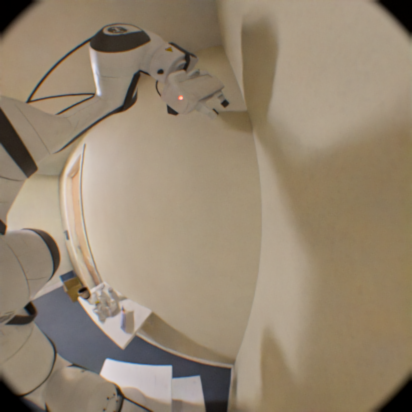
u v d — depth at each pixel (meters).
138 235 0.361
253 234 0.260
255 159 0.243
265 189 0.213
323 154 0.050
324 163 0.052
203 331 0.343
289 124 0.083
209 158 0.272
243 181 0.256
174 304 0.358
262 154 0.200
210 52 0.217
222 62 0.217
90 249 0.551
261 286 0.216
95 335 0.383
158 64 0.094
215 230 0.284
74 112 0.074
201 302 0.321
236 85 0.225
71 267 1.090
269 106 0.111
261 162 0.216
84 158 0.498
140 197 0.342
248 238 0.264
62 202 0.878
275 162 0.145
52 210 0.901
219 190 0.273
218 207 0.277
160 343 0.505
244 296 0.278
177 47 0.077
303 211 0.088
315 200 0.068
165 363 0.362
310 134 0.058
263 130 0.164
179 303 0.350
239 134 0.246
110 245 0.436
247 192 0.256
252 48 0.065
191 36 0.151
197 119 0.269
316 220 0.067
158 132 0.306
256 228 0.257
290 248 0.112
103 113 0.121
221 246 0.284
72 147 0.631
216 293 0.301
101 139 0.414
